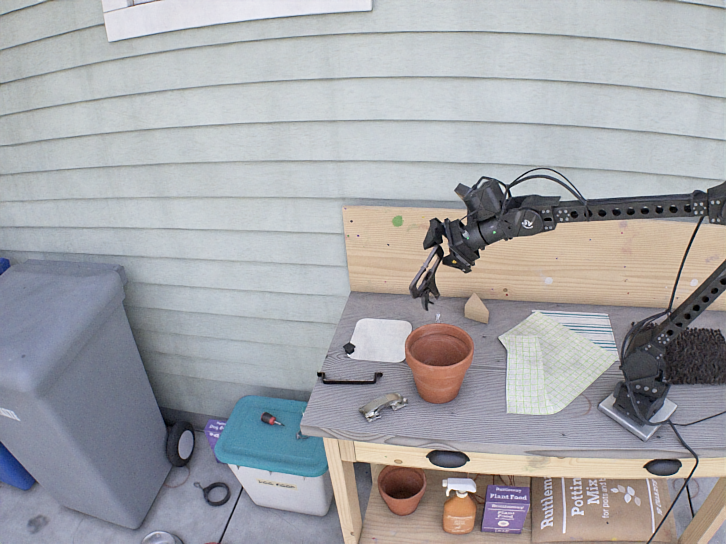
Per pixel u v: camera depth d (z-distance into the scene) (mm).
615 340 1336
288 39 1277
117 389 1669
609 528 1451
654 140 1231
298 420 1826
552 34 1149
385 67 1268
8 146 1623
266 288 1731
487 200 1014
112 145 1542
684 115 1171
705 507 1271
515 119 1276
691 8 1026
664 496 1563
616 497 1526
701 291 905
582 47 1147
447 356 1251
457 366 1111
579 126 1260
